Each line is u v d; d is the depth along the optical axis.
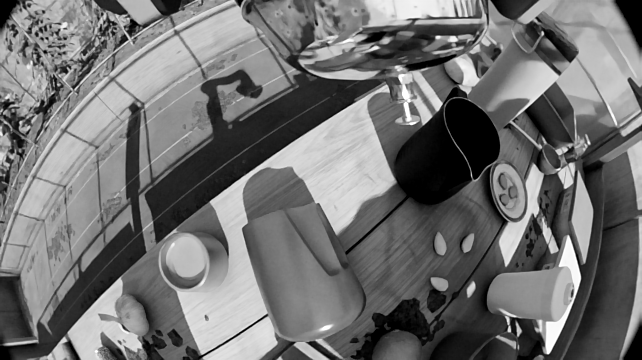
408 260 0.254
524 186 0.282
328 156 0.289
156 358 0.184
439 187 0.224
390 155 0.296
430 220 0.272
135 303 0.188
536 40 0.122
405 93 0.057
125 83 0.971
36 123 0.738
